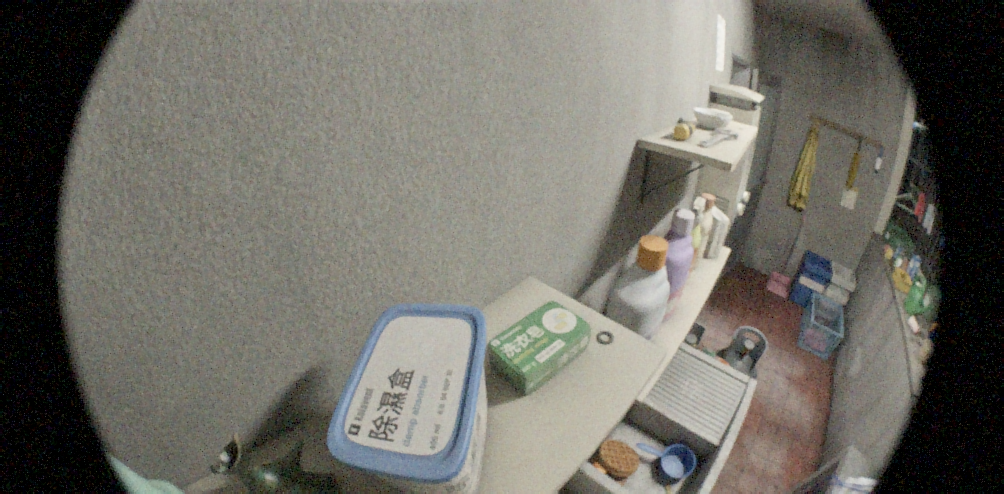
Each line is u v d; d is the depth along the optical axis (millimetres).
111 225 110
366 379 193
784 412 1527
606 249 638
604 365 325
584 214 522
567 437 261
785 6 1270
